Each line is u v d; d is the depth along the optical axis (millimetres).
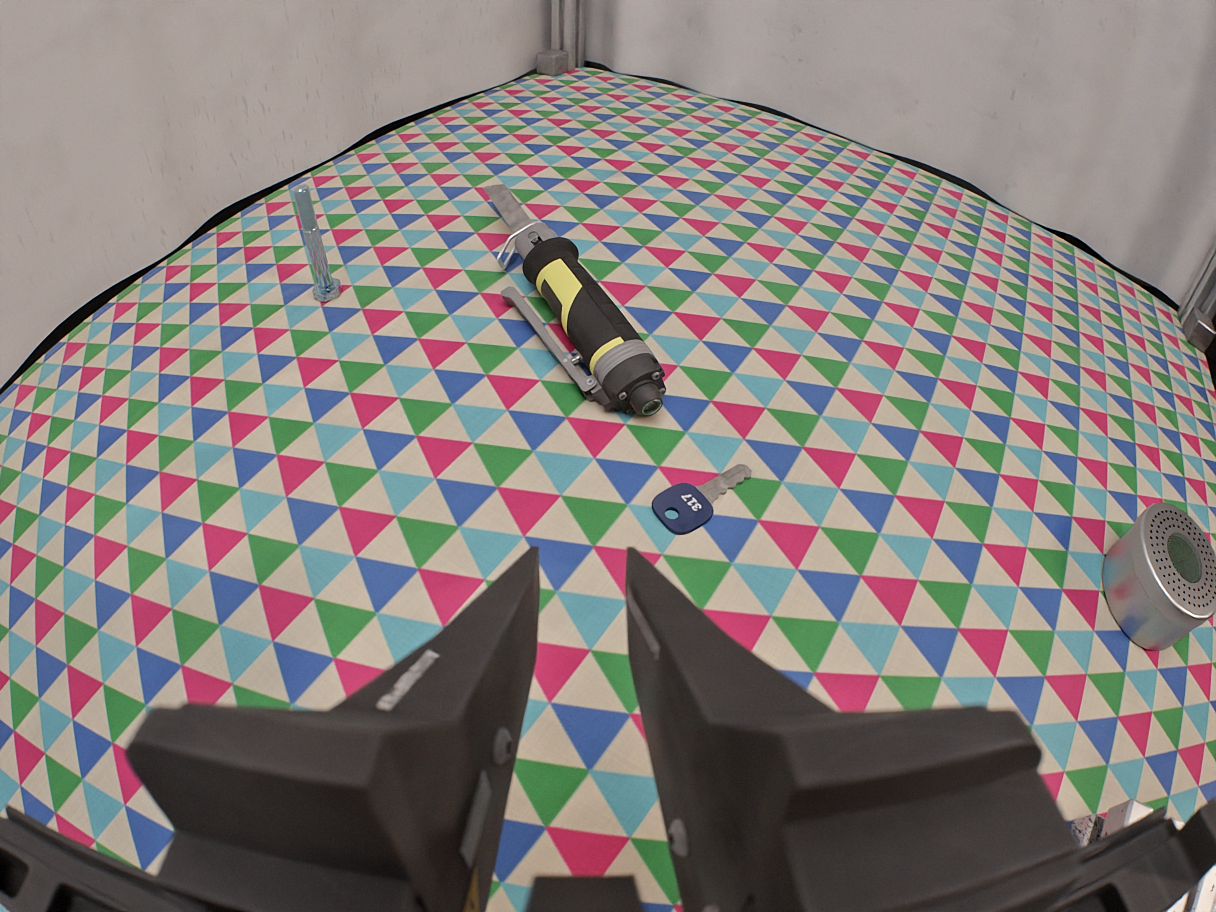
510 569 112
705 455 292
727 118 577
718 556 257
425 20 504
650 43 628
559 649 229
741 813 59
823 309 369
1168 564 210
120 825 160
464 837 70
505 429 297
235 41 359
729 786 62
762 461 290
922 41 459
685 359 333
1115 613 233
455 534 259
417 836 54
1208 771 173
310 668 217
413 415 301
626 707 216
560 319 329
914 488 283
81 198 319
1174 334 408
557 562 253
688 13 574
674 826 82
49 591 220
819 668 226
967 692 217
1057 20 355
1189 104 314
